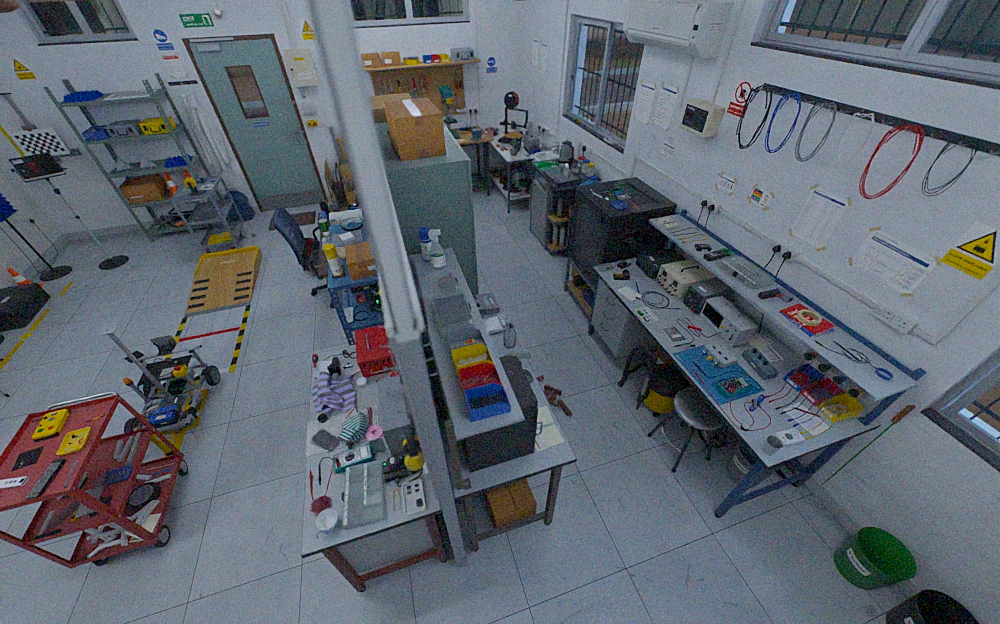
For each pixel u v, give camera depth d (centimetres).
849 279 208.6
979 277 161.4
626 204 314.8
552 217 444.8
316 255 399.5
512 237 503.4
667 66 298.7
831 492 244.3
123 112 454.2
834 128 200.4
